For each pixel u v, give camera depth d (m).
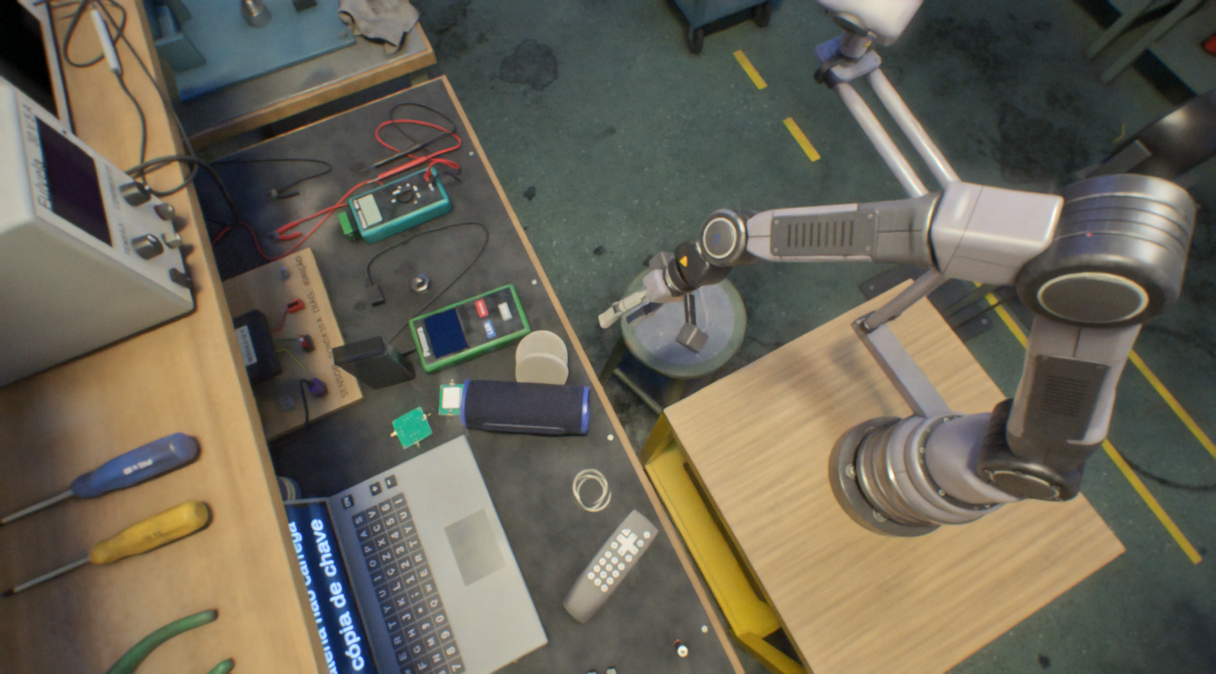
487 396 0.805
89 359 0.496
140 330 0.494
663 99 2.189
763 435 0.977
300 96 1.093
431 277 0.955
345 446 0.858
